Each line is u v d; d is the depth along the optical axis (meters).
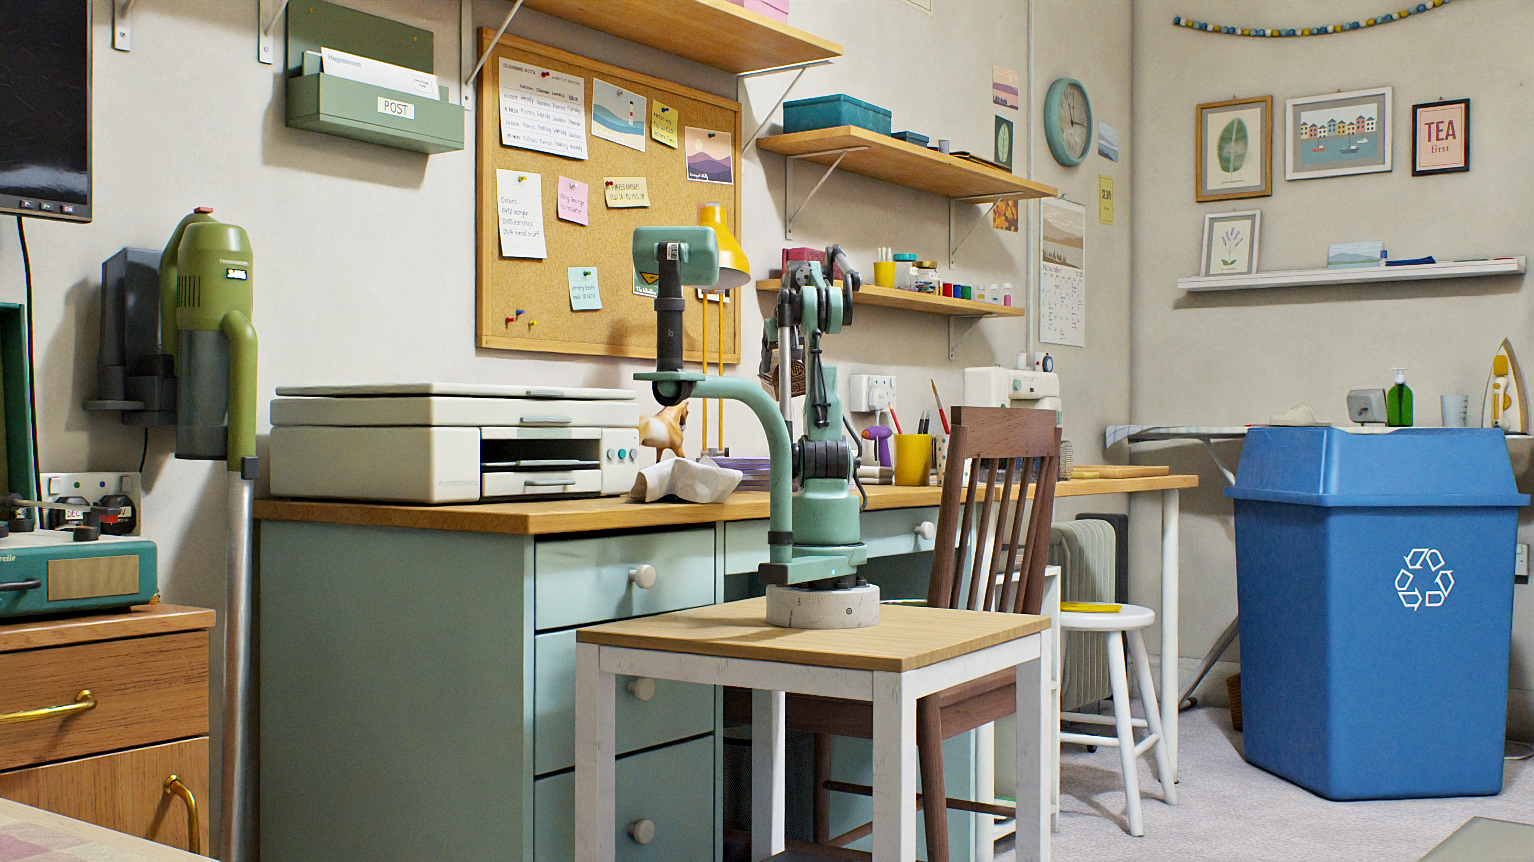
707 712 2.141
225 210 2.156
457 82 2.508
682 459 2.082
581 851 1.838
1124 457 4.767
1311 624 3.486
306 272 2.269
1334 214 4.432
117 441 2.026
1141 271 4.784
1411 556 3.432
